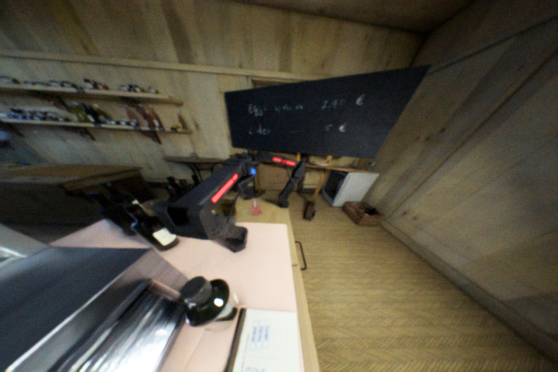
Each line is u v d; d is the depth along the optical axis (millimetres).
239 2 1062
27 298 122
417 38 1203
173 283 231
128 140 1777
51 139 1755
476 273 816
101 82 1377
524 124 692
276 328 274
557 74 618
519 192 693
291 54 1261
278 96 1192
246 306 312
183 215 222
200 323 178
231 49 1234
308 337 268
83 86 1398
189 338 257
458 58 957
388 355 572
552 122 622
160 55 1253
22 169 1086
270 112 1303
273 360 234
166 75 1348
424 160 1144
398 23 1112
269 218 682
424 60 1199
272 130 1403
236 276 380
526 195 673
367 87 923
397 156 1399
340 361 549
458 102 952
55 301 121
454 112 970
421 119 1190
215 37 1184
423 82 1195
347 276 911
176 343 250
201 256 439
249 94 1289
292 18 1119
